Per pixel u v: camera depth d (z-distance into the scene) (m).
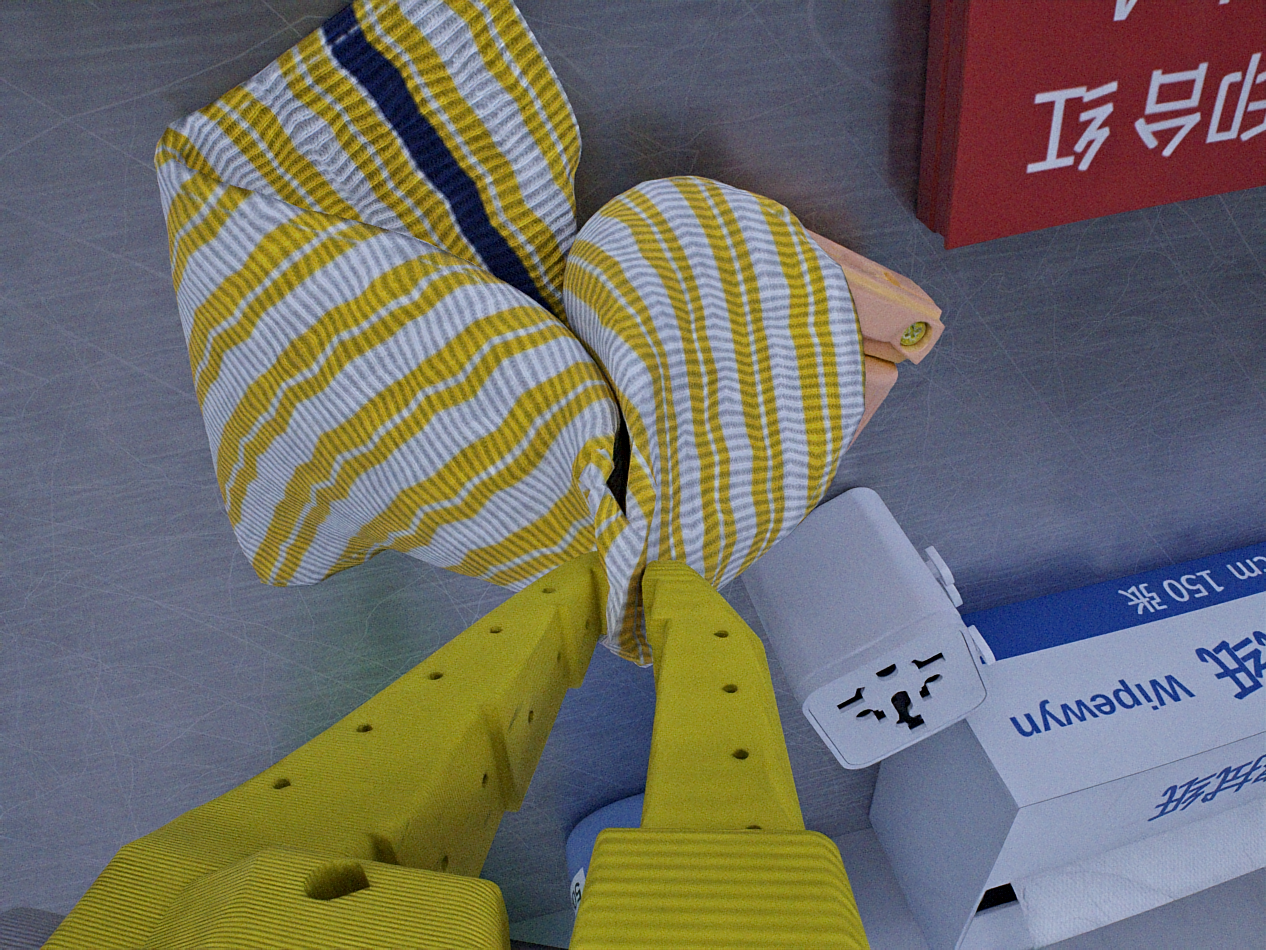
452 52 0.146
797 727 0.320
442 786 0.086
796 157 0.180
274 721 0.249
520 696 0.101
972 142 0.170
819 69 0.169
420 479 0.140
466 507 0.140
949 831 0.298
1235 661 0.281
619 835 0.065
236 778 0.261
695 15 0.157
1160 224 0.213
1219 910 0.381
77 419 0.176
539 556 0.140
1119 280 0.222
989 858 0.272
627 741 0.299
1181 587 0.305
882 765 0.351
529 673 0.103
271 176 0.153
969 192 0.177
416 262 0.137
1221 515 0.301
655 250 0.144
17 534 0.189
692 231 0.150
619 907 0.058
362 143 0.153
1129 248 0.216
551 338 0.135
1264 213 0.219
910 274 0.205
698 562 0.141
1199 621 0.294
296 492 0.162
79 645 0.214
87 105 0.141
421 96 0.149
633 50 0.159
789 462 0.159
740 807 0.080
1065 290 0.220
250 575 0.213
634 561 0.116
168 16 0.136
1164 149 0.181
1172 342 0.241
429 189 0.159
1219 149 0.184
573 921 0.393
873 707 0.223
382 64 0.146
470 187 0.158
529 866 0.336
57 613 0.206
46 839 0.258
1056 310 0.223
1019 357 0.230
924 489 0.254
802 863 0.061
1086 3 0.156
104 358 0.170
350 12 0.140
